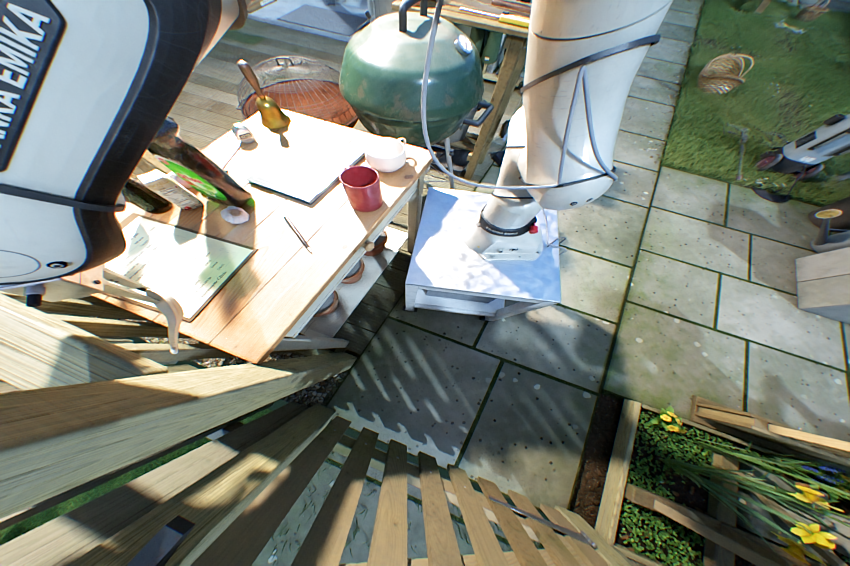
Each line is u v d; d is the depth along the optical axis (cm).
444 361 112.2
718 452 90.6
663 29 255.3
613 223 148.2
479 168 163.8
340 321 101.0
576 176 32.1
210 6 10.3
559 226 145.9
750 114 188.7
